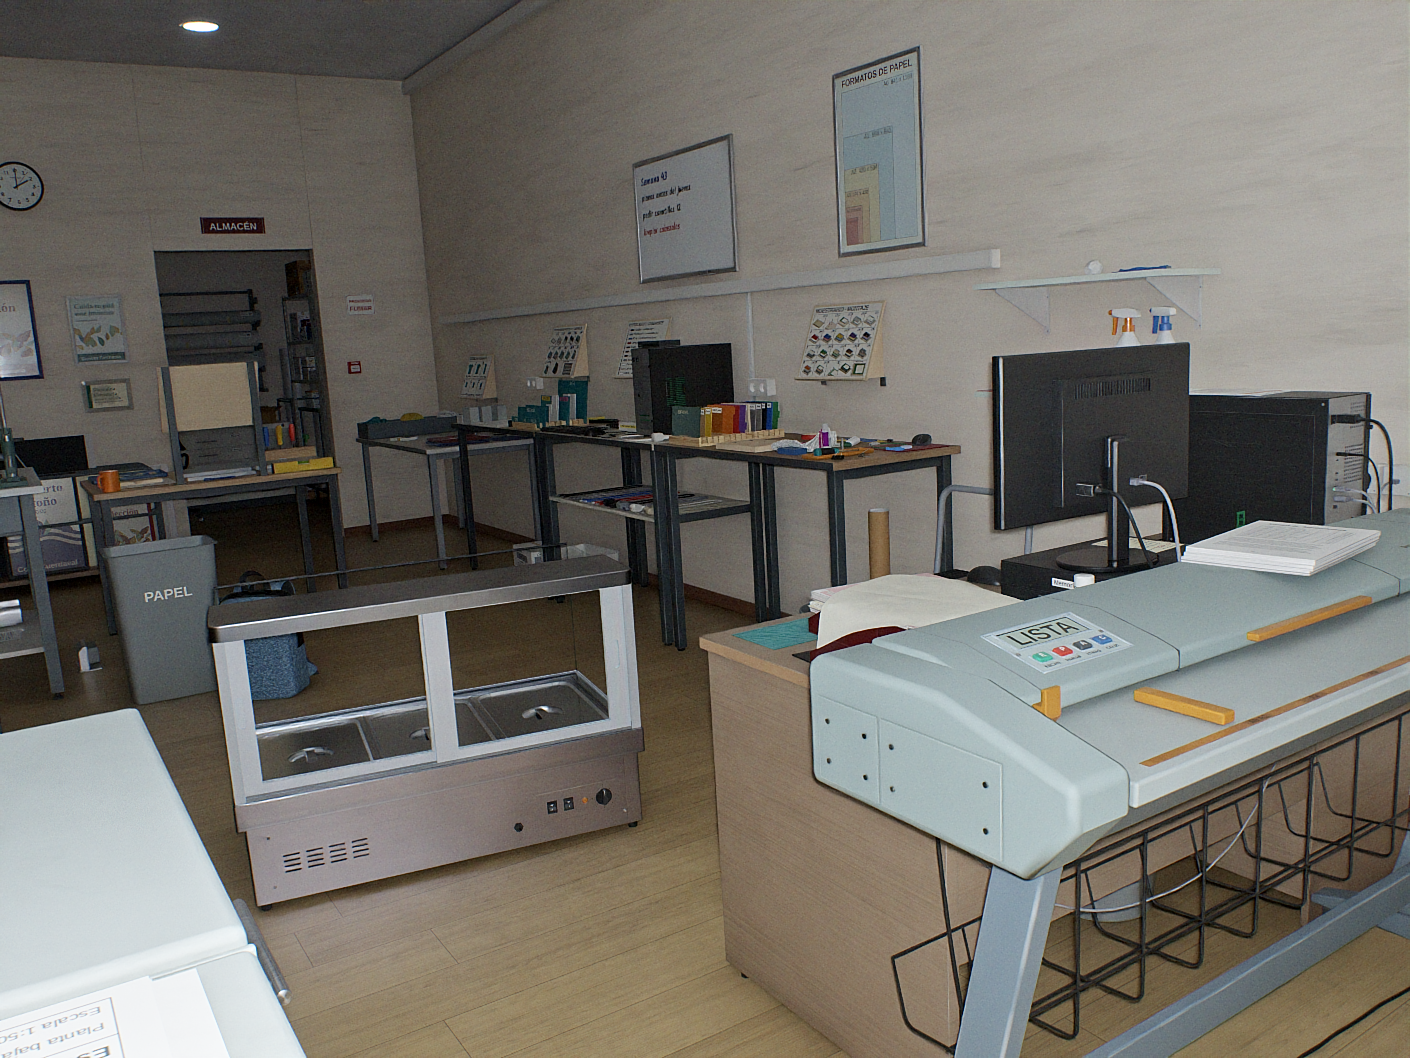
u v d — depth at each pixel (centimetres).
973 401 405.3
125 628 449.2
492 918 272.0
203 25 657.8
